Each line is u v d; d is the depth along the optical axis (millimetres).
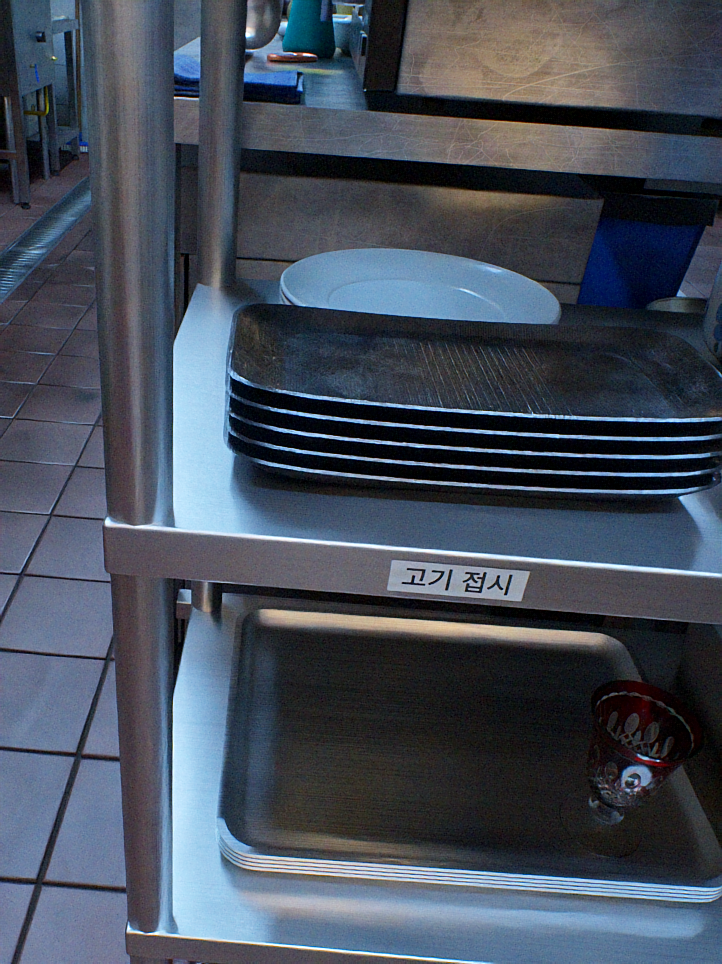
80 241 3332
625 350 568
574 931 706
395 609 1159
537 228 975
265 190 970
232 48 690
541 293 718
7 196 3846
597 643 973
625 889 711
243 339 520
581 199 955
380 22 752
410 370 526
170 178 373
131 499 450
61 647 1391
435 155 796
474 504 498
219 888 720
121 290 387
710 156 782
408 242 992
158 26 334
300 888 724
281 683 901
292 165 1000
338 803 776
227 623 1007
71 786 1165
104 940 985
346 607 1046
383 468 489
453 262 784
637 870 736
